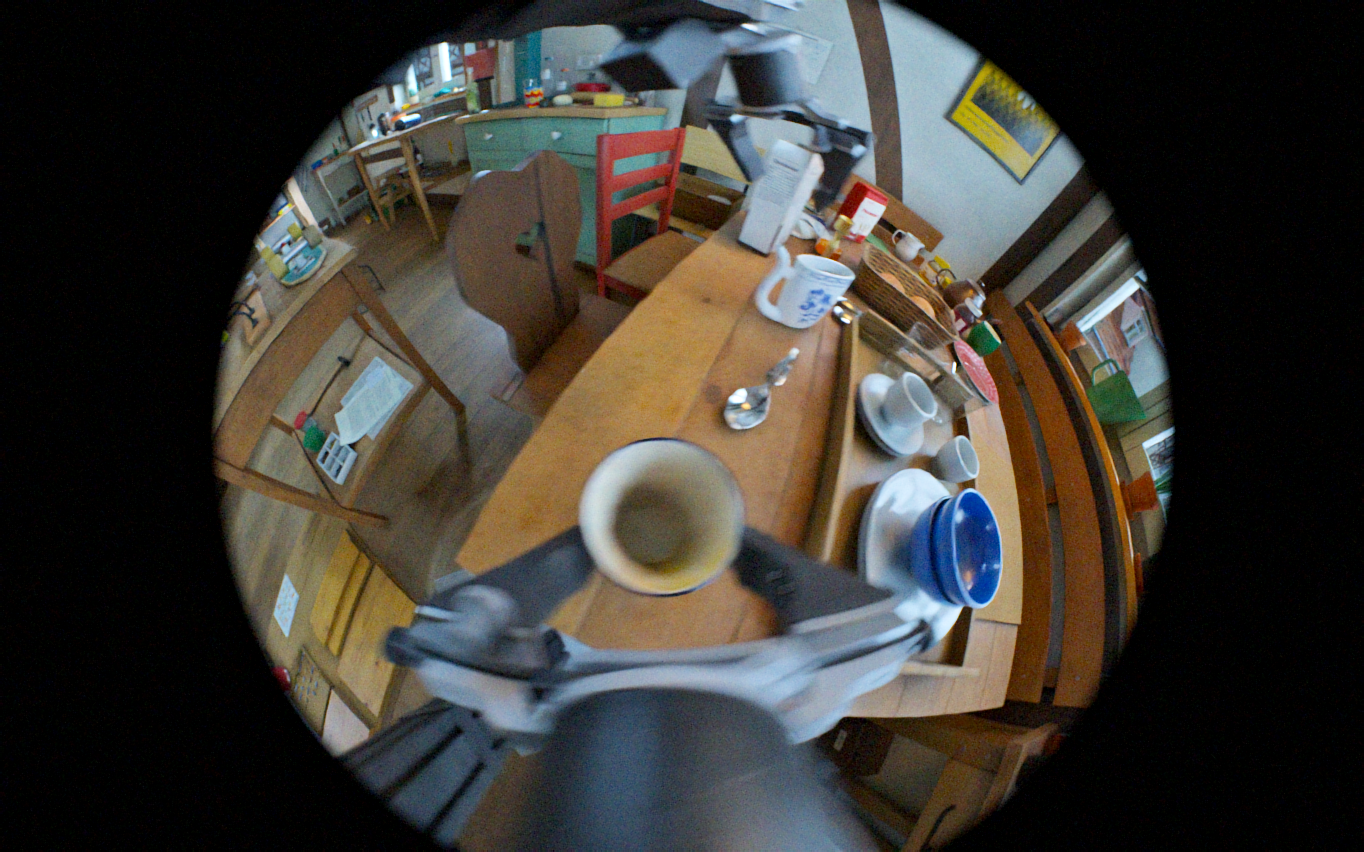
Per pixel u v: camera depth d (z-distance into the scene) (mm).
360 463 544
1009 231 595
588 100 685
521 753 261
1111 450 294
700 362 311
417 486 782
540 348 587
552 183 343
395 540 679
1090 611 191
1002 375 742
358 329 938
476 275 315
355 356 658
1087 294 368
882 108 514
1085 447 361
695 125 859
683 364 304
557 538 119
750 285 398
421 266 1211
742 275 406
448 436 888
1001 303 783
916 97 406
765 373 325
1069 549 319
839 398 322
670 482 183
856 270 503
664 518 227
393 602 575
